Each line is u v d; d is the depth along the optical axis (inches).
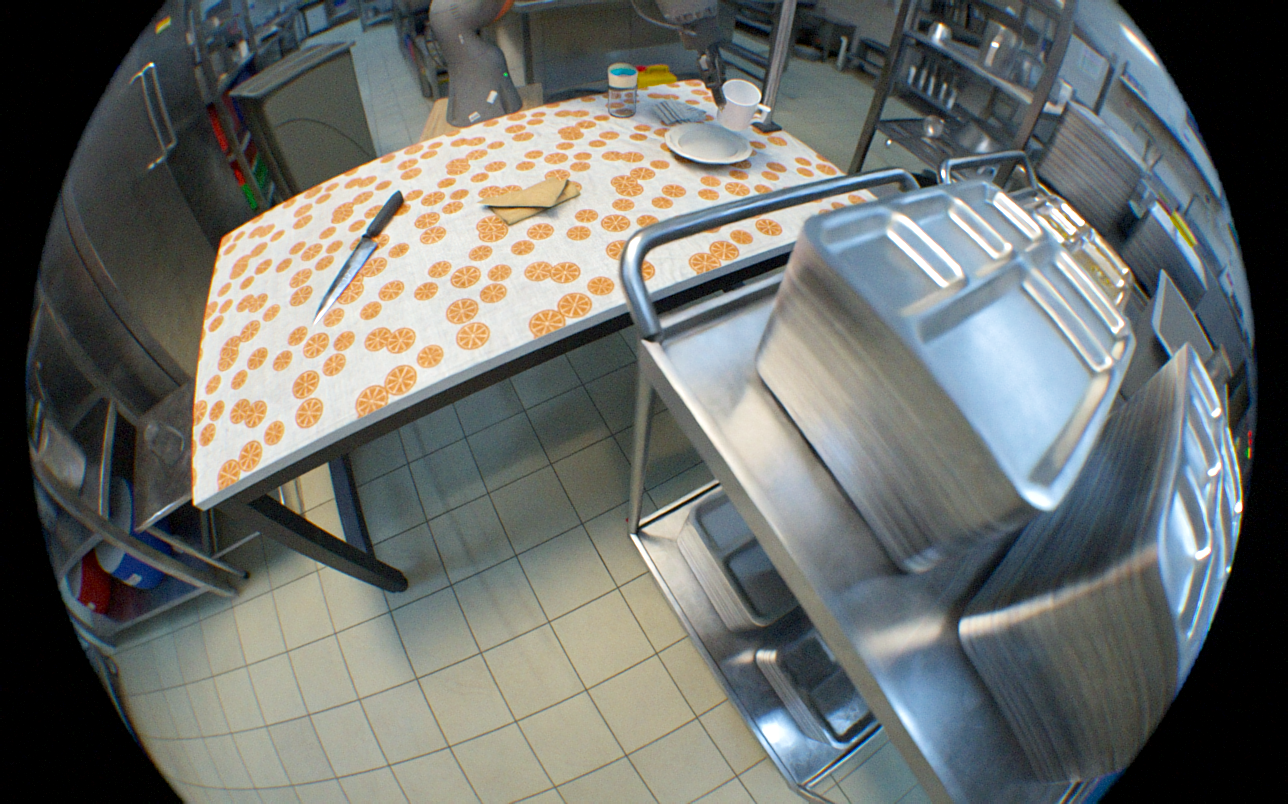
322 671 36.31
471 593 43.37
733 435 16.56
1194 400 7.25
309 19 199.17
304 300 25.11
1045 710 8.13
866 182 21.14
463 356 23.08
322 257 27.37
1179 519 5.83
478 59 39.27
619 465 52.15
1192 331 17.52
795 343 14.49
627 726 37.05
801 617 37.34
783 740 31.16
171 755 20.40
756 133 38.05
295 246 28.19
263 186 75.84
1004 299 12.68
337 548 30.66
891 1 112.89
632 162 33.70
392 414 22.65
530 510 48.76
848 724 27.52
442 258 27.11
